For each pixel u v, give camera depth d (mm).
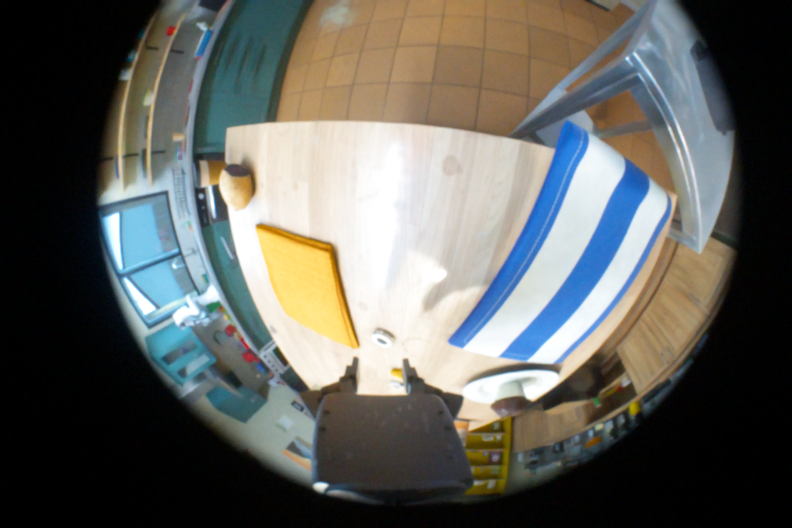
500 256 175
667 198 90
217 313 953
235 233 349
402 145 183
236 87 857
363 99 1142
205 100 630
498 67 892
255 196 277
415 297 210
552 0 641
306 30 1188
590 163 123
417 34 971
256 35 783
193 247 851
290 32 1124
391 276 213
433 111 1041
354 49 1099
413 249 199
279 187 247
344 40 1107
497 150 161
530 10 727
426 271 199
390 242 205
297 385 1424
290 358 475
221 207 953
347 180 207
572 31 674
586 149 119
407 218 194
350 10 1047
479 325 180
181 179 759
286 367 1403
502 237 171
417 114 1068
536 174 154
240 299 1074
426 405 74
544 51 784
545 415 789
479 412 243
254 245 313
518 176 159
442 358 221
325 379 412
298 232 249
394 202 195
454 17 885
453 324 203
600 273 136
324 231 231
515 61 855
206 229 810
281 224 260
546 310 159
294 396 1330
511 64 866
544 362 163
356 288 234
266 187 260
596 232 134
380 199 199
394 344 240
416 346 228
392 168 190
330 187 216
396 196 194
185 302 633
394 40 1017
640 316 627
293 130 222
